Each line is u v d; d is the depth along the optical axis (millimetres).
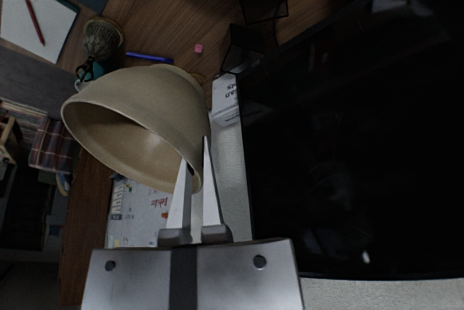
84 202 1333
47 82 1381
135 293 79
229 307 72
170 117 144
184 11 345
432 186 123
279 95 258
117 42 374
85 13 317
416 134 139
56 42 359
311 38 235
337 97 199
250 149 278
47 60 409
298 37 251
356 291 262
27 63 1151
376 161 161
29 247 4393
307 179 209
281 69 264
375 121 167
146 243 803
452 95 119
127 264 89
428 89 134
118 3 311
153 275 84
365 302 246
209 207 127
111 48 358
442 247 108
